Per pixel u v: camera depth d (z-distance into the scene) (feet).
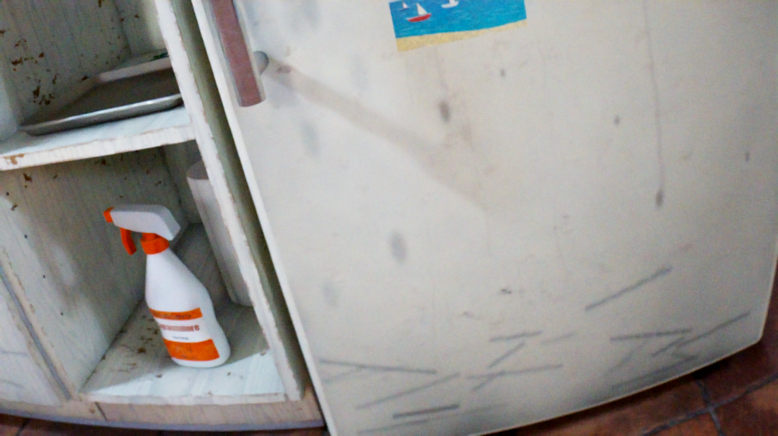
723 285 1.461
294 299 1.826
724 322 1.471
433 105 1.624
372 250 1.736
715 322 1.481
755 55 1.352
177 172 4.001
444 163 1.642
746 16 1.346
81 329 2.600
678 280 1.505
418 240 1.697
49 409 2.671
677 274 1.504
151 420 2.506
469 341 1.713
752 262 1.421
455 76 1.597
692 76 1.420
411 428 1.822
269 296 2.087
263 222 1.808
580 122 1.528
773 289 1.753
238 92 1.541
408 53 1.618
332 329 1.816
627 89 1.479
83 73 3.326
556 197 1.576
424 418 1.802
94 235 2.972
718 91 1.401
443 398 1.771
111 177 3.300
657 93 1.456
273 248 1.815
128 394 2.324
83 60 3.361
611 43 1.474
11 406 2.749
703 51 1.401
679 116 1.446
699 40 1.400
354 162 1.703
